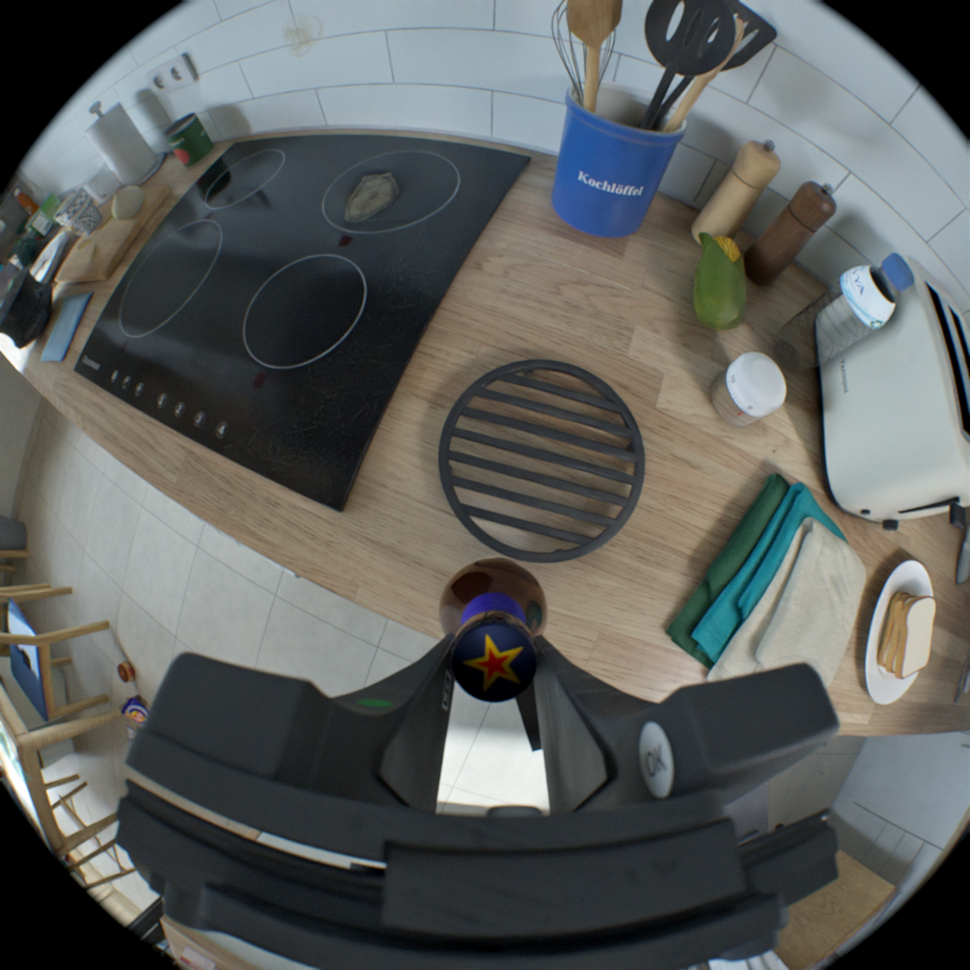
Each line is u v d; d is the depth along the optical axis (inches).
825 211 9.72
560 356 14.60
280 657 45.45
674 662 12.90
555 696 3.69
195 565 46.82
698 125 11.63
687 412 14.43
